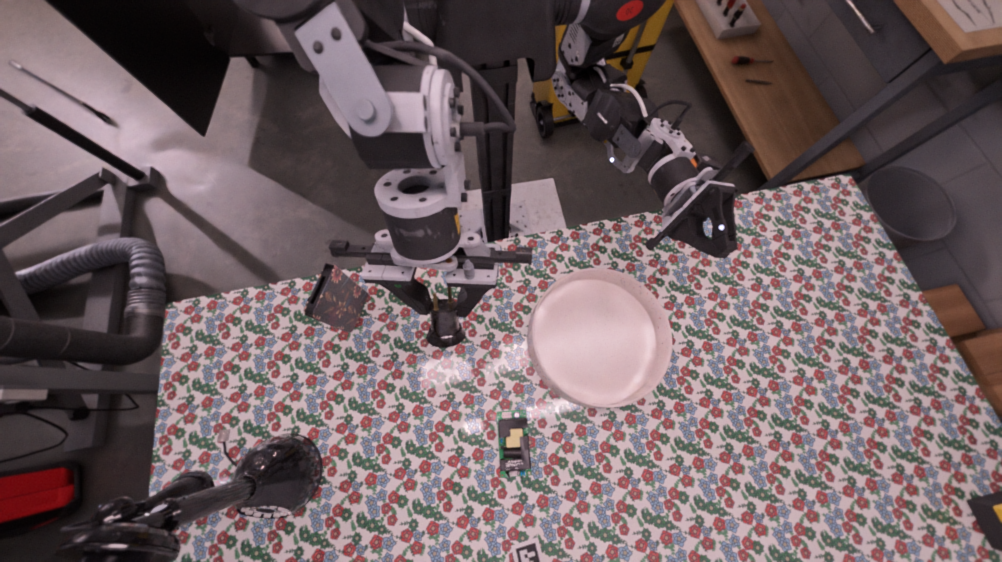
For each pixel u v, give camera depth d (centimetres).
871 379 60.6
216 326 62.9
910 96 133.0
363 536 53.0
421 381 60.1
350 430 57.6
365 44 18.7
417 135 18.8
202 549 52.3
